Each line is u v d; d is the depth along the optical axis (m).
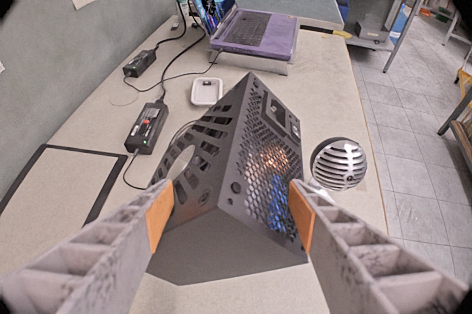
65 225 0.362
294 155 0.164
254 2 1.008
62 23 0.453
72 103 0.540
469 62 2.659
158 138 0.490
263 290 0.317
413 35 2.958
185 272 0.163
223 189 0.100
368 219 0.388
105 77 0.641
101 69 0.616
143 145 0.438
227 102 0.175
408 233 1.157
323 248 0.078
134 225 0.077
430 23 3.486
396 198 1.292
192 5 0.967
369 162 0.469
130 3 0.667
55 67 0.467
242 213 0.101
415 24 3.304
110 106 0.551
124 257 0.069
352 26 2.286
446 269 1.027
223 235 0.111
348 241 0.077
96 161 0.446
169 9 0.918
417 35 2.981
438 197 1.301
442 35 3.172
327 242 0.075
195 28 0.846
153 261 0.158
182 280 0.181
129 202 0.094
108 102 0.561
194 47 0.748
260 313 0.298
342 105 0.583
